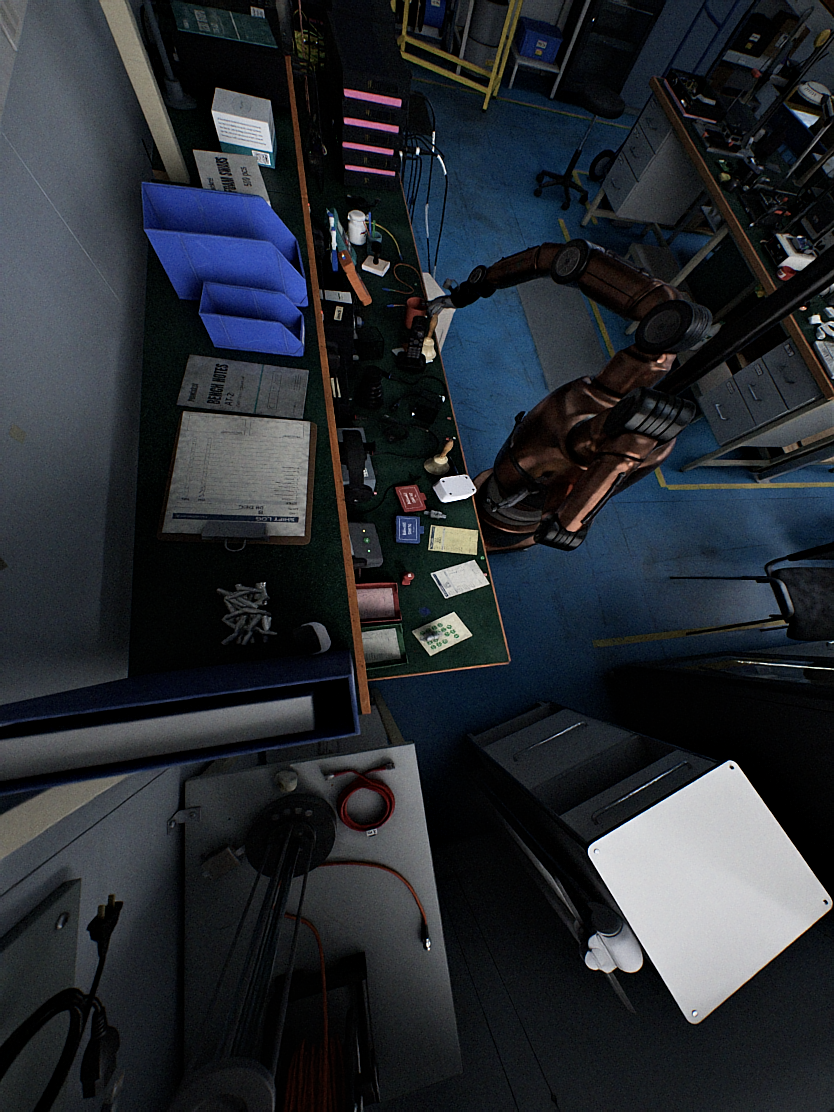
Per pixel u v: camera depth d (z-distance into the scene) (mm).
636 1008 780
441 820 1445
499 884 1177
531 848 808
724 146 1928
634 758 1060
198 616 525
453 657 954
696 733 1308
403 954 658
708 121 2031
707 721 1261
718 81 3506
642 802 810
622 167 2372
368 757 742
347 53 1164
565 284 840
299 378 674
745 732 1141
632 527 2054
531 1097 653
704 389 2313
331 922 653
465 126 2943
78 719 253
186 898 626
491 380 2184
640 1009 777
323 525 601
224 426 615
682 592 1986
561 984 844
